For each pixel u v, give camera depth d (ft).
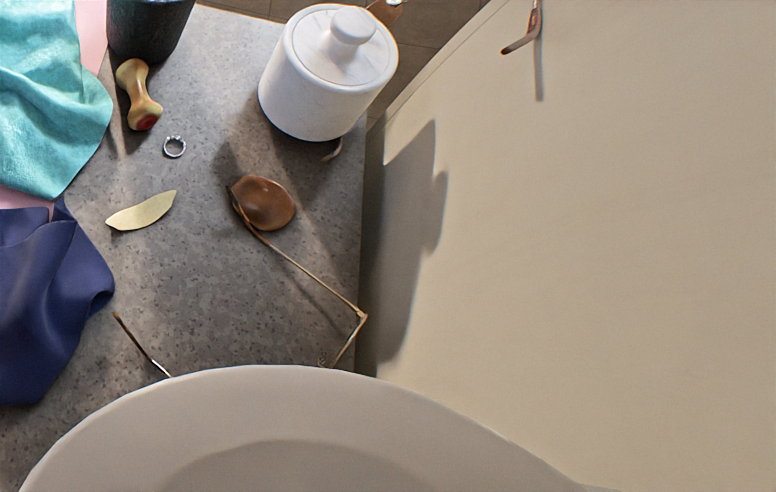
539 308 0.930
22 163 1.466
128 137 1.564
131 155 1.538
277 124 1.524
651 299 0.827
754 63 0.874
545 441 0.878
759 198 0.804
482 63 1.264
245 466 0.468
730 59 0.893
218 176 1.508
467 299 1.071
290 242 1.423
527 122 1.081
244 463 0.469
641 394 0.808
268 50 1.705
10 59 1.670
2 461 1.193
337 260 1.402
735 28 0.910
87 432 0.494
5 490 1.169
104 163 1.526
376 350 1.347
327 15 1.441
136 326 1.324
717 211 0.820
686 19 0.958
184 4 1.468
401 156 1.480
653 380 0.803
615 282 0.860
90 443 0.488
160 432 0.487
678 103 0.904
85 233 1.425
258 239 1.426
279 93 1.459
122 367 1.281
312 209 1.465
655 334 0.813
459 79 1.321
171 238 1.426
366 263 1.522
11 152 1.455
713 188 0.833
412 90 1.532
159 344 1.305
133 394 0.513
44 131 1.544
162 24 1.509
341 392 0.509
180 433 0.485
